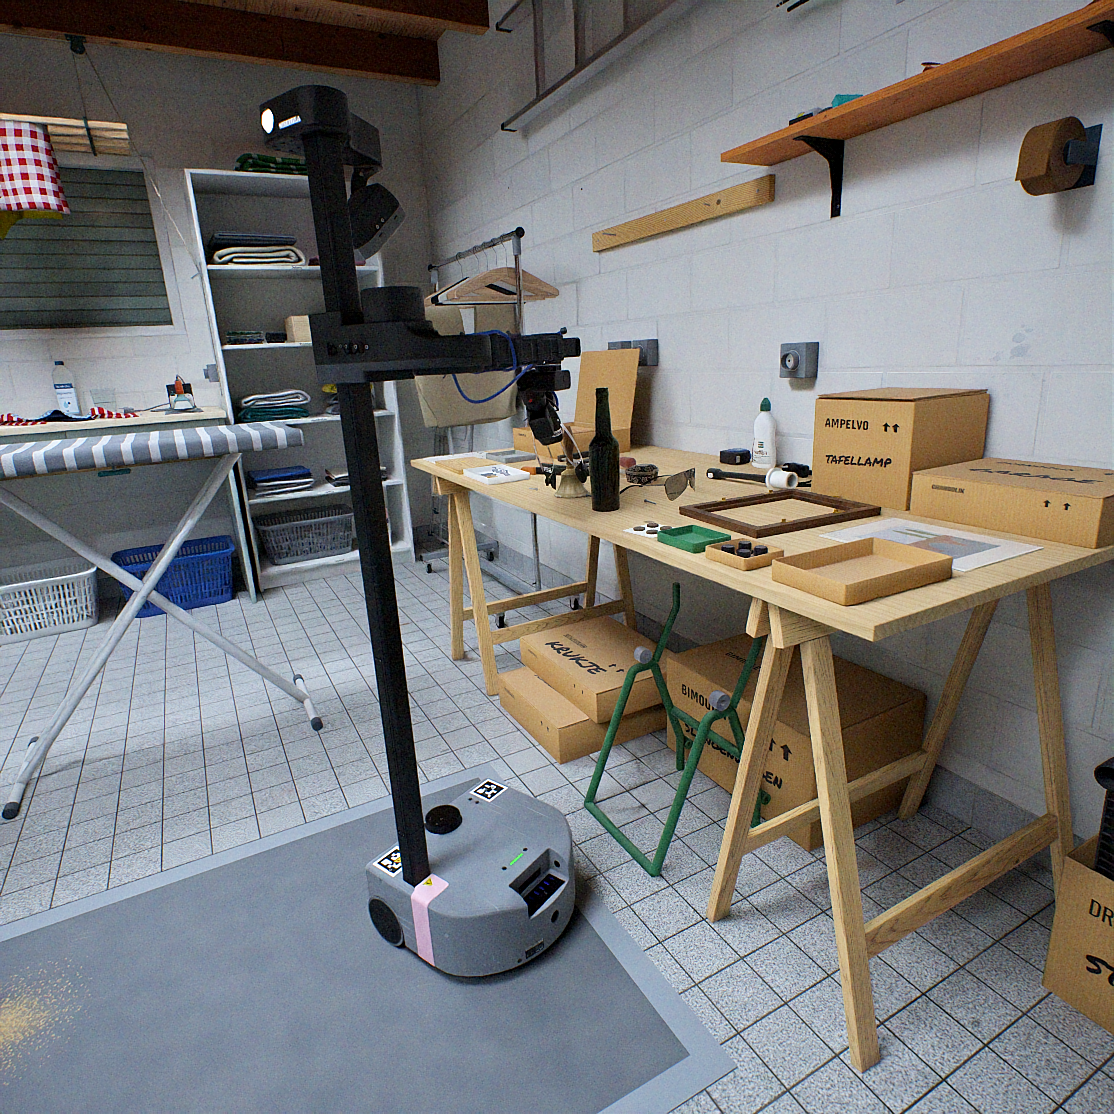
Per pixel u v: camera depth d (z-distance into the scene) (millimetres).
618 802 1693
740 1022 1128
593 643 2137
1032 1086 1009
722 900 1303
